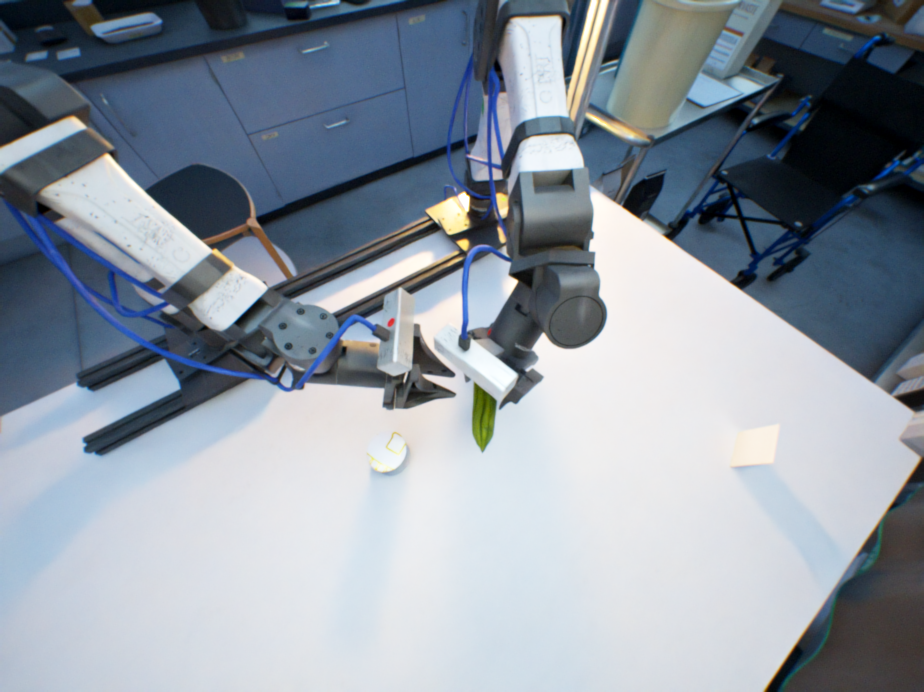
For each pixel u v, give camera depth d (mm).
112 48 1310
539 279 306
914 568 412
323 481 508
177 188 1351
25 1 1367
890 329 1716
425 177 2364
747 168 1635
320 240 2032
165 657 405
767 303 1799
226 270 320
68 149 238
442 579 446
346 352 368
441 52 1915
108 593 436
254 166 1788
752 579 447
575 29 2100
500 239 730
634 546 466
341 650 409
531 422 557
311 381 368
